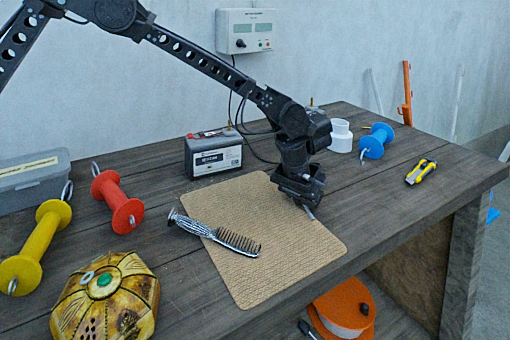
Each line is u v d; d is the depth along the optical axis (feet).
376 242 1.840
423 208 2.140
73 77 2.654
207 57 1.664
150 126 3.050
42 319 1.389
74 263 1.681
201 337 1.320
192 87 3.220
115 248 1.783
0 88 1.322
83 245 1.803
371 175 2.537
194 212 2.074
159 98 3.058
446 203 2.204
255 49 3.185
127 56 2.854
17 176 2.103
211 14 3.219
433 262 3.223
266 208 2.118
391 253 3.658
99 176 2.162
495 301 4.191
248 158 2.788
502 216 5.830
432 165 2.616
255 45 3.179
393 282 3.655
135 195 2.259
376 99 4.474
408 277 3.481
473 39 6.078
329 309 3.293
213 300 1.481
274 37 3.286
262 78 3.652
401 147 3.013
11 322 1.375
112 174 2.222
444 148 2.998
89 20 1.346
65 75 2.622
